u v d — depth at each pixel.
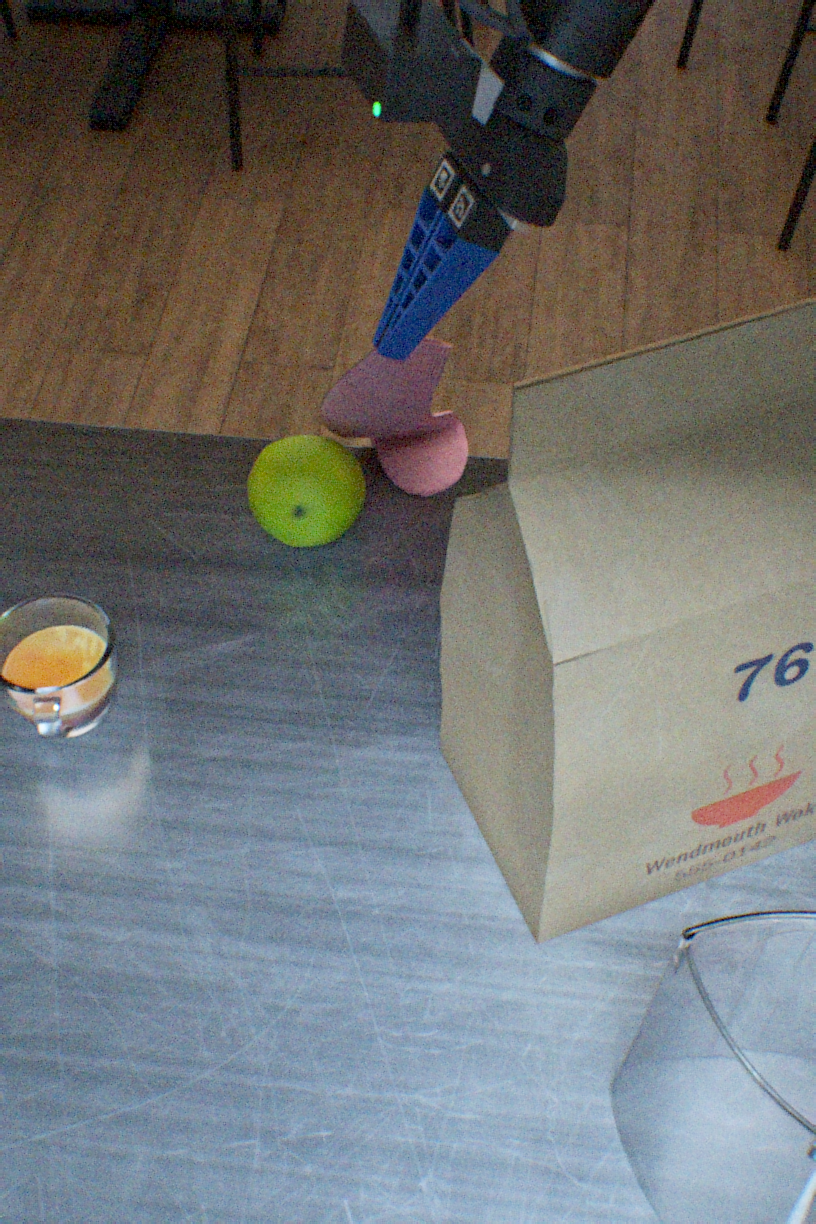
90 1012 0.732
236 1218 0.671
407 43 0.707
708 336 0.558
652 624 0.605
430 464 0.950
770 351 0.577
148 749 0.825
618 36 0.727
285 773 0.815
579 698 0.614
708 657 0.625
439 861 0.781
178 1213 0.673
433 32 0.722
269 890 0.771
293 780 0.812
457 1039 0.721
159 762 0.820
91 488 0.947
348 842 0.788
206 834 0.792
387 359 0.849
